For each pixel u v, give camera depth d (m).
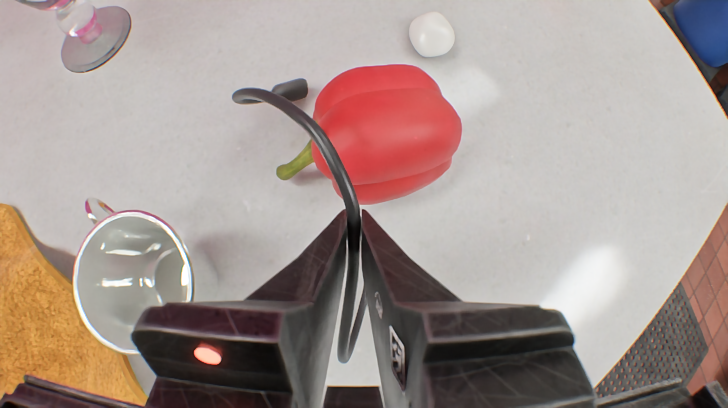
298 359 0.062
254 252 0.204
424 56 0.238
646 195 0.249
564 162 0.242
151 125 0.212
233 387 0.056
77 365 0.168
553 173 0.239
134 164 0.205
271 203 0.211
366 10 0.250
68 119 0.205
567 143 0.246
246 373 0.052
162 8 0.232
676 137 0.271
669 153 0.264
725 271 1.178
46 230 0.187
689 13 1.170
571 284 0.223
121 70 0.217
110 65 0.217
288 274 0.083
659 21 0.313
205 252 0.182
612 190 0.244
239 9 0.238
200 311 0.050
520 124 0.244
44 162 0.196
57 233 0.188
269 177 0.214
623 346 0.217
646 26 0.304
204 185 0.208
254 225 0.207
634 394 0.057
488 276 0.217
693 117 0.283
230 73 0.226
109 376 0.160
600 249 0.231
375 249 0.096
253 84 0.226
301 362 0.064
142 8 0.231
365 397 0.052
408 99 0.159
